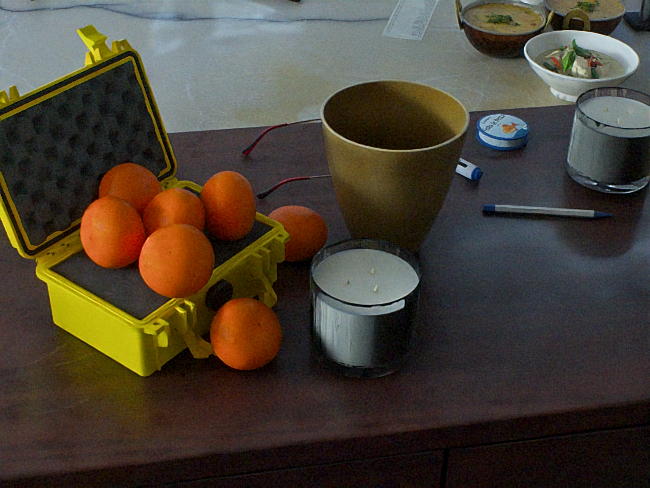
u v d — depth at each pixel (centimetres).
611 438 97.6
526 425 93.9
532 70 175.2
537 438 95.9
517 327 102.9
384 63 176.1
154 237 92.7
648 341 101.6
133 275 97.7
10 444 88.9
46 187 99.0
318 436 90.5
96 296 94.7
